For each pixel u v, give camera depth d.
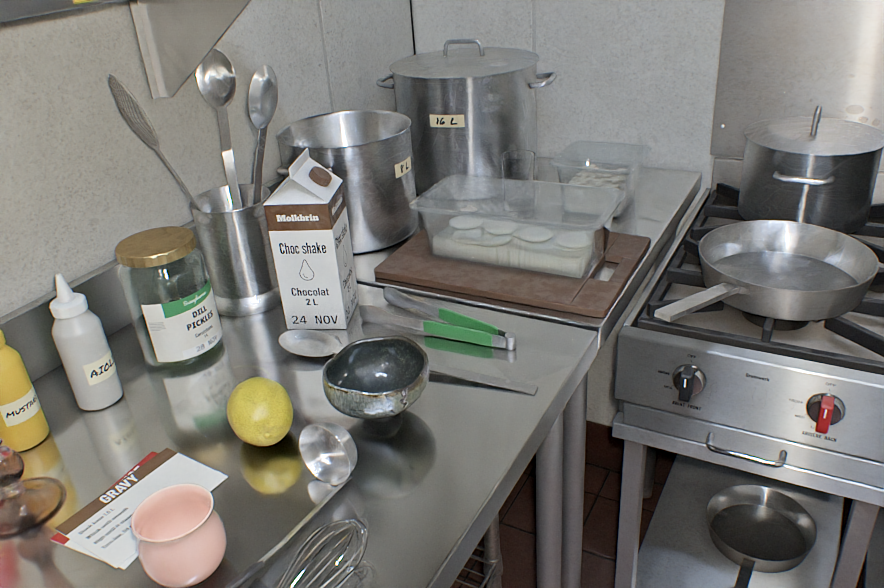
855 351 1.054
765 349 1.036
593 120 1.659
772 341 1.038
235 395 0.850
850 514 1.084
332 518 0.759
